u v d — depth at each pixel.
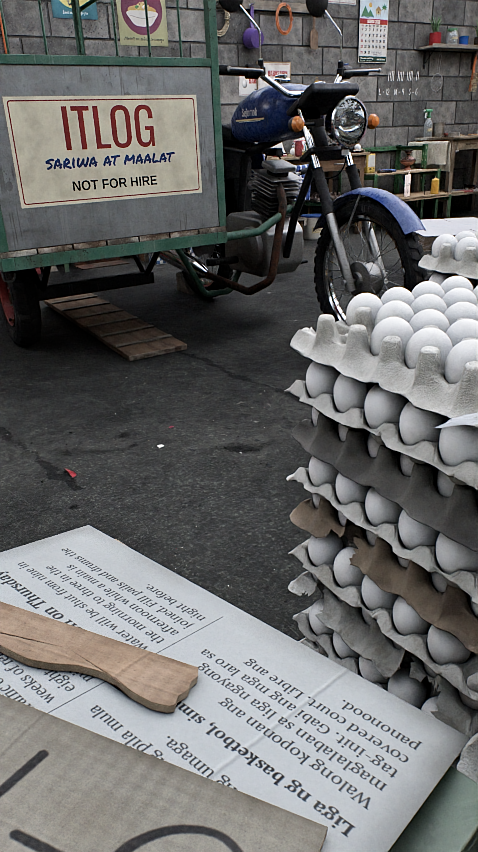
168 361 2.452
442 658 0.616
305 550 0.788
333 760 0.269
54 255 2.027
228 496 1.508
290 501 1.476
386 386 0.582
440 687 0.642
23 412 2.040
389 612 0.682
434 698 0.673
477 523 0.548
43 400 2.129
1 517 1.464
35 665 0.304
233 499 1.495
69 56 1.861
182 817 0.229
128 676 0.299
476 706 0.628
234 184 2.890
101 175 2.024
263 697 0.302
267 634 0.352
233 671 0.318
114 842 0.217
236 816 0.232
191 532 1.376
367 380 0.596
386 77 5.540
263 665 0.325
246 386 2.171
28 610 0.349
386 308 0.671
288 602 1.157
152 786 0.241
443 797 0.269
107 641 0.323
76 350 2.633
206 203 2.242
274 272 2.609
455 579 0.568
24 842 0.213
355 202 2.250
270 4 4.771
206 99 2.119
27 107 1.851
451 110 6.040
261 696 0.303
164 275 4.029
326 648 0.797
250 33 4.688
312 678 0.320
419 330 0.583
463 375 0.515
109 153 2.014
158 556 1.302
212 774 0.255
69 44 4.180
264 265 2.711
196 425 1.891
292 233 2.640
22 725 0.263
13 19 3.973
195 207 2.226
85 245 2.067
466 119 6.175
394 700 0.310
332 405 0.661
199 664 0.321
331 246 2.444
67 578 0.385
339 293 3.376
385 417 0.599
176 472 1.628
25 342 2.634
